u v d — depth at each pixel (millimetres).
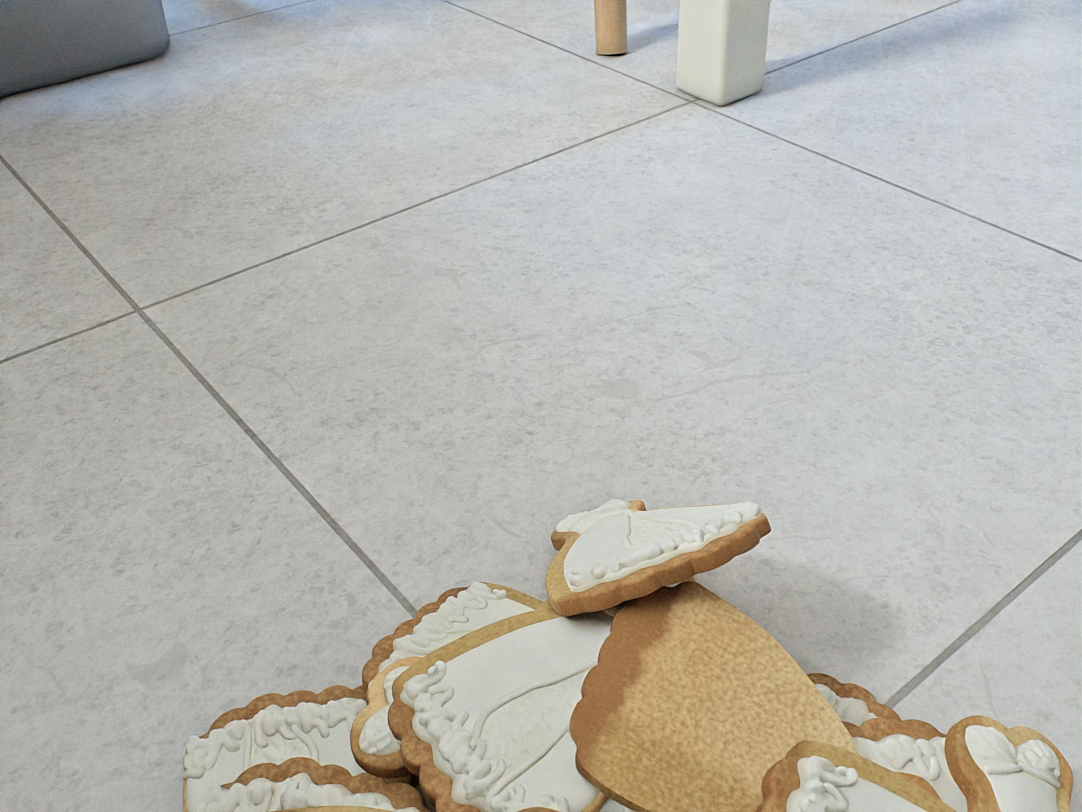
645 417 486
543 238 622
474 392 505
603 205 653
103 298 582
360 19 948
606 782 283
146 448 478
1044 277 573
